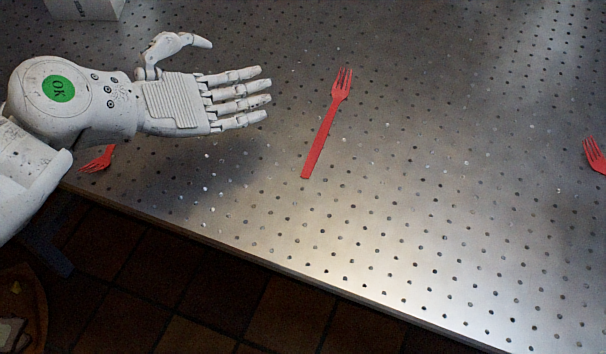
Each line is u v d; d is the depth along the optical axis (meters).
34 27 0.903
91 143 0.534
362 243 0.660
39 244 1.273
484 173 0.716
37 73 0.462
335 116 0.778
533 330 0.594
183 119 0.578
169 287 1.424
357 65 0.837
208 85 0.632
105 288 1.426
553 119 0.768
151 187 0.713
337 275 0.636
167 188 0.712
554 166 0.720
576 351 0.580
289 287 1.417
